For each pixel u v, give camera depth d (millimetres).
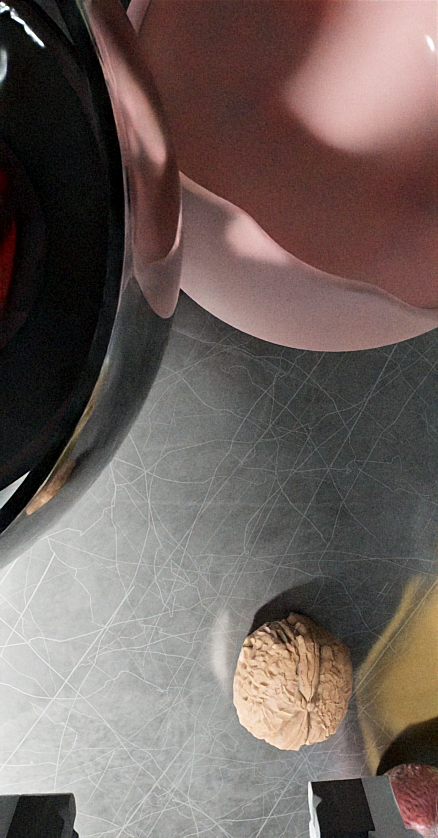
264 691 292
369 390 309
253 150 268
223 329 295
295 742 294
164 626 309
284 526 312
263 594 315
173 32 255
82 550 298
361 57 270
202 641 313
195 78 261
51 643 302
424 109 277
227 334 295
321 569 318
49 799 160
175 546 305
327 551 317
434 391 314
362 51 270
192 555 307
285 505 311
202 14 258
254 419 303
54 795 161
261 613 316
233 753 324
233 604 313
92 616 303
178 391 296
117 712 311
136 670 310
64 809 157
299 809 334
